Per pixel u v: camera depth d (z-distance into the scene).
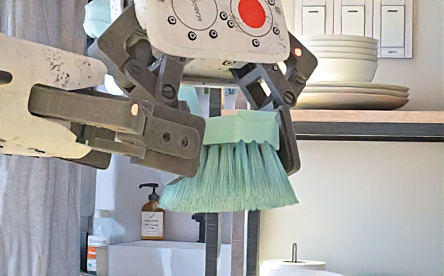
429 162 1.986
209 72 0.670
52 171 2.669
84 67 0.505
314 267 1.899
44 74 0.490
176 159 0.554
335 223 2.027
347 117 1.724
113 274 3.026
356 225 2.017
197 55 0.624
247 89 0.668
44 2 2.683
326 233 2.031
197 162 0.564
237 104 2.085
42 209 2.632
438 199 1.979
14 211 2.609
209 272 1.771
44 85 0.497
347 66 1.820
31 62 0.486
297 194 2.048
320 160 2.040
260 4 0.656
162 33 0.611
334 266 2.024
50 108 0.489
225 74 0.678
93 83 0.508
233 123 0.601
